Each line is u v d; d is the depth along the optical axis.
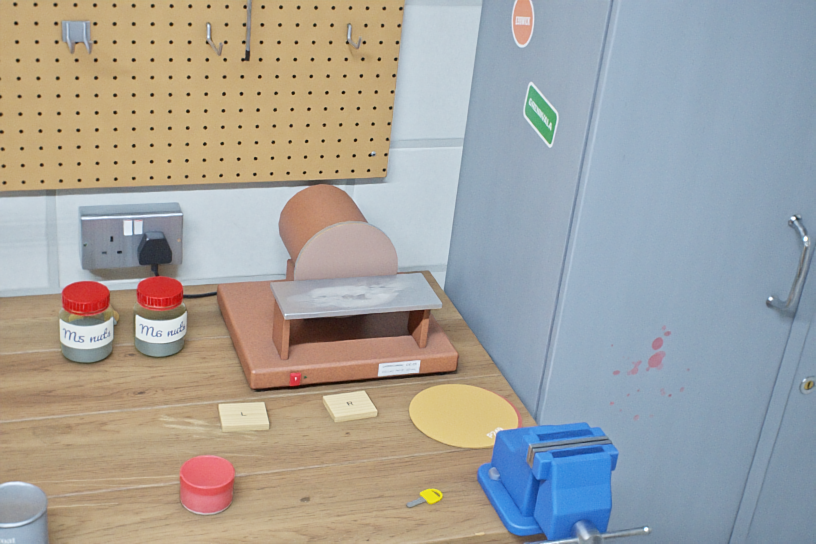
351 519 1.453
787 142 1.638
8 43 1.628
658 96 1.538
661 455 1.849
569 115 1.592
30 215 1.777
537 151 1.689
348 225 1.679
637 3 1.465
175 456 1.524
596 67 1.515
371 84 1.823
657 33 1.494
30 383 1.631
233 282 1.932
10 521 1.278
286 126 1.812
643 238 1.639
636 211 1.614
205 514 1.430
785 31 1.552
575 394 1.735
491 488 1.511
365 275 1.726
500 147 1.808
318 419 1.627
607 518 1.417
